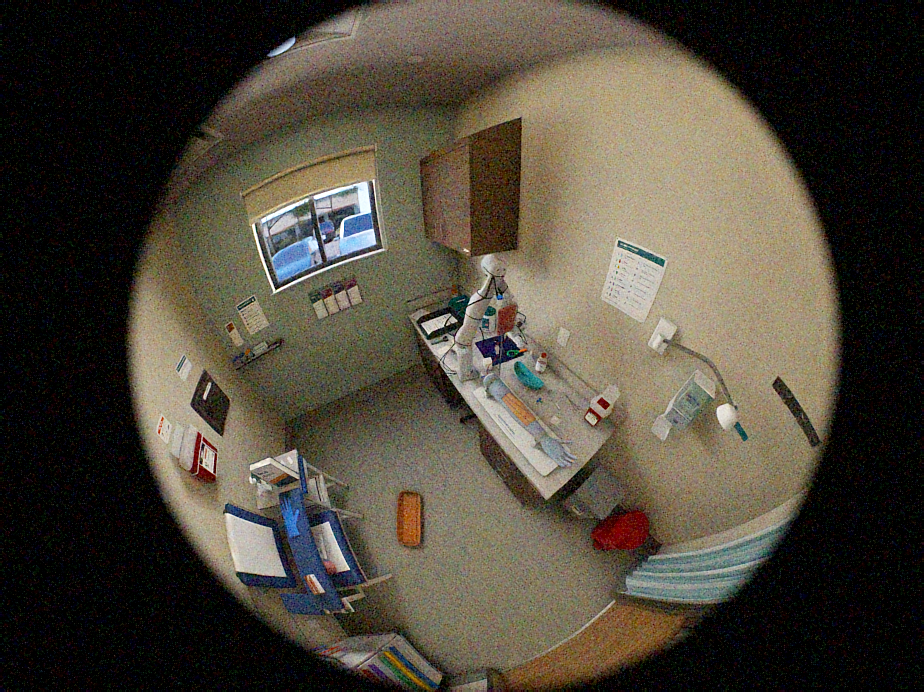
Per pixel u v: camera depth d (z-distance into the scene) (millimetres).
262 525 360
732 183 164
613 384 953
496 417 1055
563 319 1118
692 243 413
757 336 265
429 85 580
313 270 1209
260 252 809
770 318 201
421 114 887
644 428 826
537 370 1302
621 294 759
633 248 628
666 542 633
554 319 1179
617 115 348
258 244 770
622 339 832
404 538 1053
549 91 455
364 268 1436
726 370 406
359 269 1415
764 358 241
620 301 775
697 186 291
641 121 296
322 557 481
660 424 714
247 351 975
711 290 409
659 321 626
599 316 905
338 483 1195
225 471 387
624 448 975
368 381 2040
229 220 471
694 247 413
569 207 788
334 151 757
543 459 866
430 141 1088
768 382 221
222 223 429
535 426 904
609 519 1021
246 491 488
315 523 671
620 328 824
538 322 1310
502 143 740
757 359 271
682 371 595
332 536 644
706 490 450
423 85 568
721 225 284
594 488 1000
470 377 1278
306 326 1341
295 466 763
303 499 612
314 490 902
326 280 1283
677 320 570
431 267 1795
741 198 163
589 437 952
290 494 583
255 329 1005
